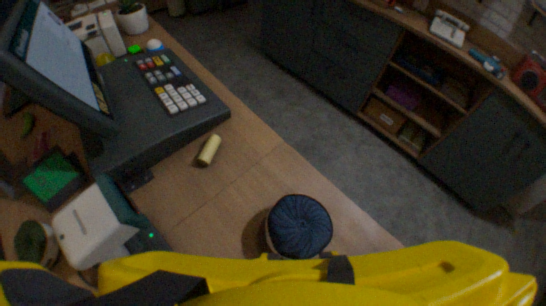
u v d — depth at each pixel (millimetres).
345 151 1467
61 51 263
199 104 447
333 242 316
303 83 1946
